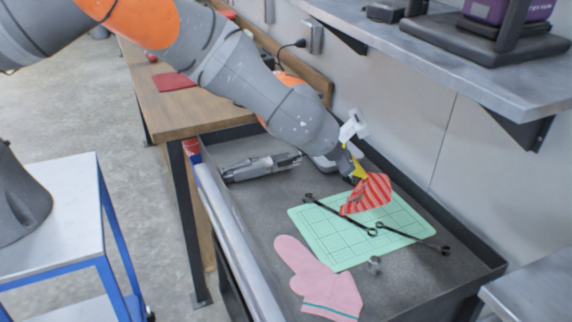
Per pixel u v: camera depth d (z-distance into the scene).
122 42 1.804
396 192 1.045
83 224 0.894
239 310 1.543
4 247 0.834
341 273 0.797
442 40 0.580
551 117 0.678
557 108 0.456
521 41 0.556
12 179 0.836
